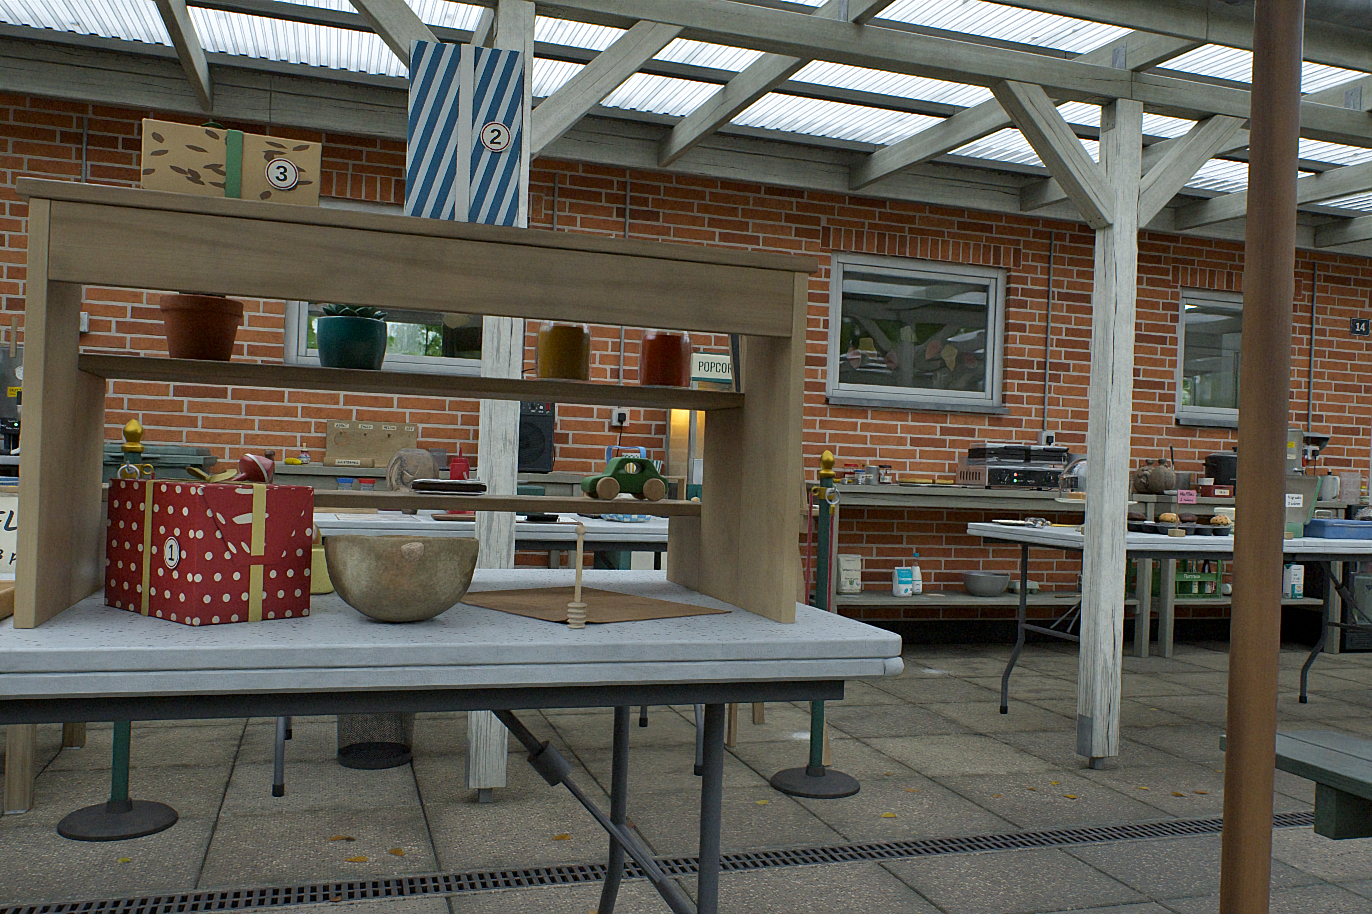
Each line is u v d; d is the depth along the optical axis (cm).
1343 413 708.9
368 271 116.3
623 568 506.6
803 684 123.9
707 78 431.6
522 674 110.4
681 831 285.2
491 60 120.8
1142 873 267.5
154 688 100.3
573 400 146.9
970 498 567.4
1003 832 294.5
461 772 331.2
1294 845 293.0
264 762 334.4
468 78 120.1
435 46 119.7
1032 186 576.6
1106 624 359.6
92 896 230.7
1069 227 644.8
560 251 122.4
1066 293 644.8
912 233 614.1
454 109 120.0
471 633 114.7
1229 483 639.0
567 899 238.0
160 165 112.4
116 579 122.6
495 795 309.8
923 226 616.4
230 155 114.9
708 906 132.2
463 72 120.0
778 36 322.6
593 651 112.4
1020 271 635.2
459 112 120.0
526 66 300.7
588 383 139.6
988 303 636.6
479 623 121.8
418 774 327.4
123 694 99.8
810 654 119.7
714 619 132.3
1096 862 274.0
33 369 107.0
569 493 504.6
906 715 433.4
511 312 120.8
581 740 374.8
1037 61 349.1
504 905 233.5
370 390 141.8
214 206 111.3
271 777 318.8
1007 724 424.4
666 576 175.6
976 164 548.5
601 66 307.1
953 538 624.4
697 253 126.8
